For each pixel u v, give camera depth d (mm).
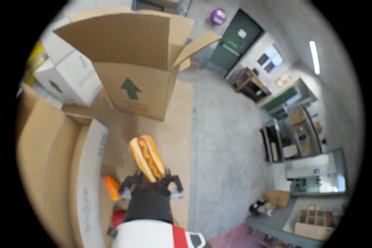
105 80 143
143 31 51
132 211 64
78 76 127
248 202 1231
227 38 1443
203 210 961
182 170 297
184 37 200
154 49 82
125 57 95
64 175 90
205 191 1095
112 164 214
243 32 1171
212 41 86
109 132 245
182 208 238
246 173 1481
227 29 1212
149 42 69
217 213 990
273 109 3125
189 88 474
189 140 353
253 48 1394
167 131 334
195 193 1041
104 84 154
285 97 2217
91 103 236
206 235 773
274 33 785
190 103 431
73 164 135
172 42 212
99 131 188
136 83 166
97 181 159
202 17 952
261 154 1908
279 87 1909
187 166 309
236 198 1194
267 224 655
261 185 1520
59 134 91
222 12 698
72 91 126
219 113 1807
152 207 77
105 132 221
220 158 1397
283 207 823
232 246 711
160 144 306
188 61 453
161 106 249
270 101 2672
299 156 1204
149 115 305
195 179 1125
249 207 1175
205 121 1578
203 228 824
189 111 409
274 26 633
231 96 2329
